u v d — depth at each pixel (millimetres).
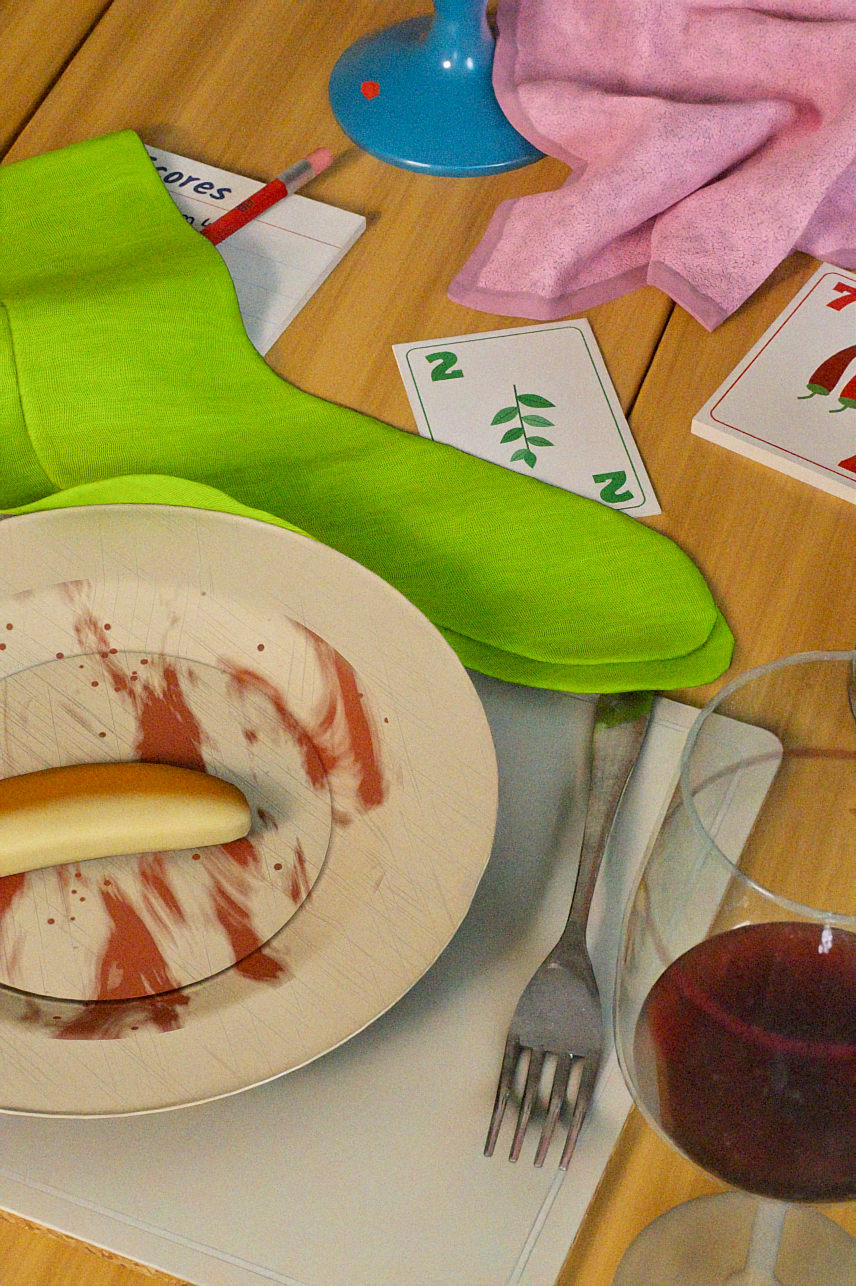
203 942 720
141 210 919
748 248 899
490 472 849
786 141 931
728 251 900
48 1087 676
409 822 734
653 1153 696
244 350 876
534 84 942
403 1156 687
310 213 926
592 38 970
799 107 926
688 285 894
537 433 864
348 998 695
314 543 795
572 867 747
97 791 738
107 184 926
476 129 946
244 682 779
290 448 855
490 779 740
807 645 809
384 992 695
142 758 761
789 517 843
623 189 897
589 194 896
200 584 789
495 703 785
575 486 849
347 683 767
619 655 788
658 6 952
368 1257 669
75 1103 673
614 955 728
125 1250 669
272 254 912
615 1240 680
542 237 899
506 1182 683
